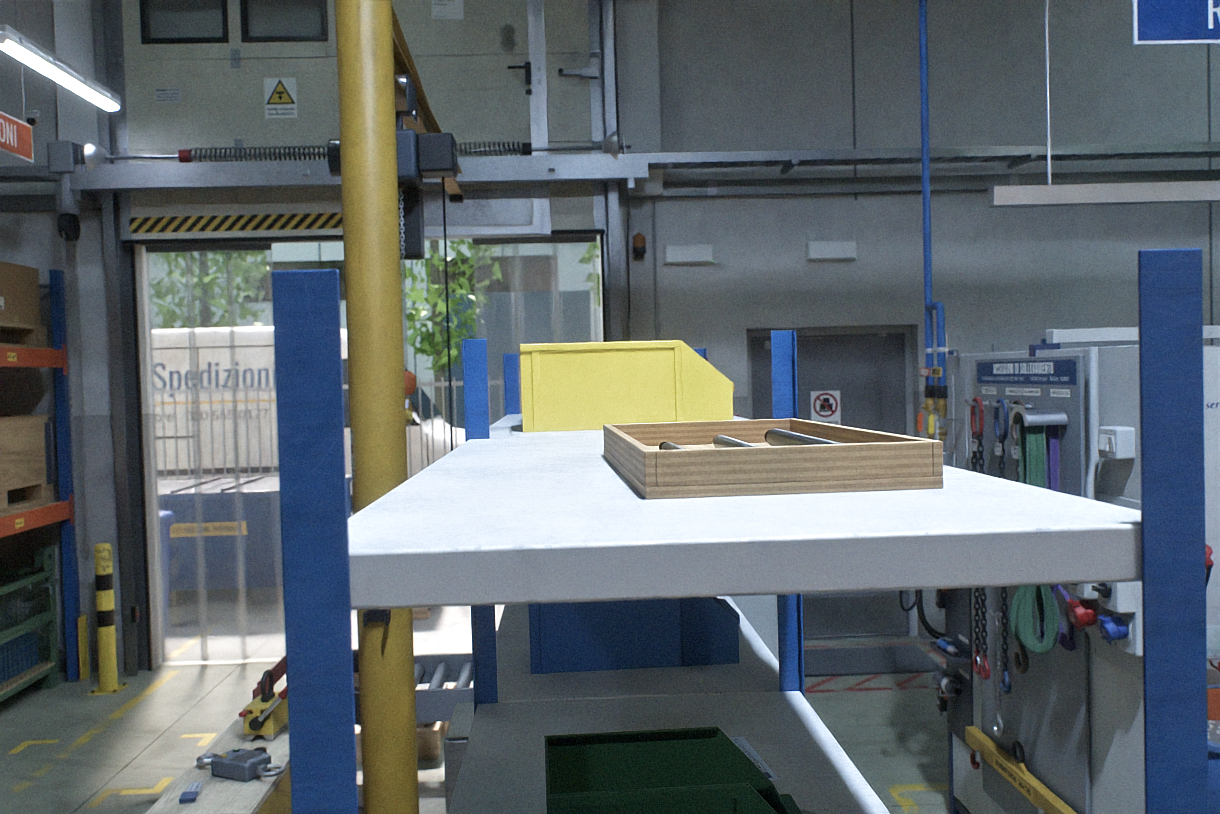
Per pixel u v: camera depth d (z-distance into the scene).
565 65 6.534
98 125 6.372
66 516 6.412
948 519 0.600
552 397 1.684
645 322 6.747
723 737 1.054
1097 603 2.811
